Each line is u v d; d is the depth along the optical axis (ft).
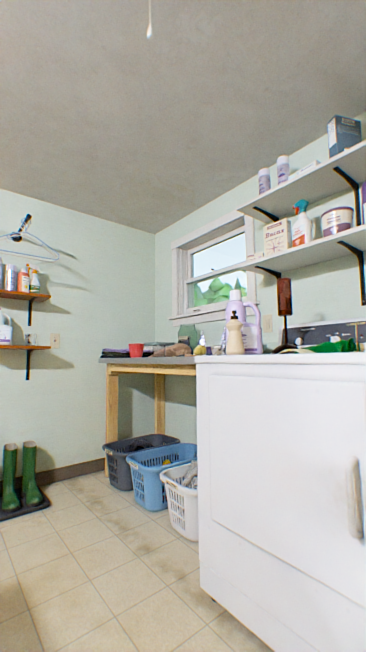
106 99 4.711
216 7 3.492
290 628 2.825
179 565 4.363
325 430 2.565
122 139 5.571
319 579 2.543
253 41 3.870
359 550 2.319
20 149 5.809
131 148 5.811
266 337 6.278
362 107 4.909
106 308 8.572
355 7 3.505
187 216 8.546
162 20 3.620
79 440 7.822
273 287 6.205
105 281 8.616
